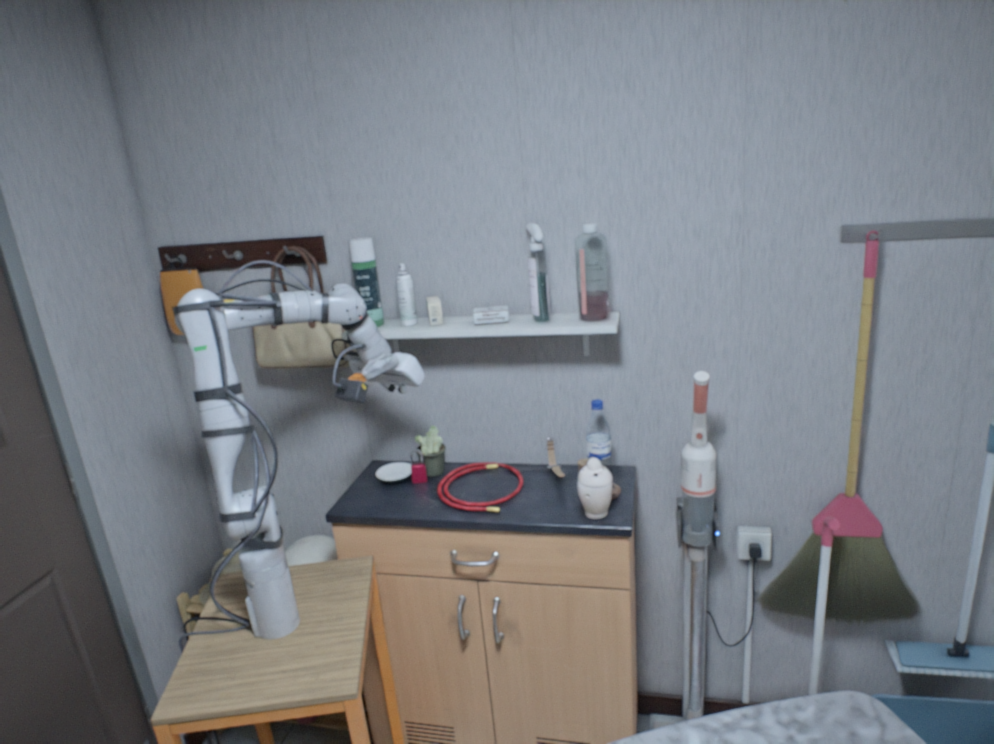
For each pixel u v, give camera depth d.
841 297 1.609
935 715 1.845
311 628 1.448
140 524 1.947
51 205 1.663
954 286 1.545
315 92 1.731
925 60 1.415
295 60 1.715
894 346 1.618
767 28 1.462
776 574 1.885
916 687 1.903
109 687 1.824
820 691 1.978
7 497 1.542
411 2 1.607
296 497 2.175
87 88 1.772
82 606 1.743
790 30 1.453
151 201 1.941
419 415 1.974
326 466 2.108
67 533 1.702
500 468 1.908
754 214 1.592
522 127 1.646
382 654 1.765
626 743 0.906
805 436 1.739
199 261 1.952
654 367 1.769
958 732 1.844
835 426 1.713
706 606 1.969
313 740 2.152
